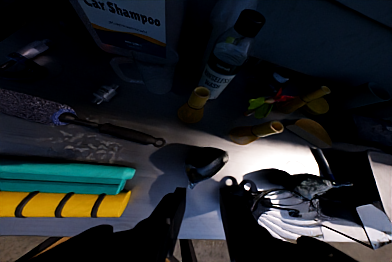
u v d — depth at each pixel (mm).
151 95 276
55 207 147
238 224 52
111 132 197
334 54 326
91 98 242
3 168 158
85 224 178
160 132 251
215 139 276
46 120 178
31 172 164
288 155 309
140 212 198
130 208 196
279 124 203
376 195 265
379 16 238
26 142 194
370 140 327
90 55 274
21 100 171
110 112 241
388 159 342
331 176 304
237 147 282
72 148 205
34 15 331
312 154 329
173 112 274
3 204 139
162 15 196
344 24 263
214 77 210
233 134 292
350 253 1123
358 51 311
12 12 278
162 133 251
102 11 198
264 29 290
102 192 171
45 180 164
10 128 195
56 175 170
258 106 260
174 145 249
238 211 59
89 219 181
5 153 183
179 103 286
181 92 298
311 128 322
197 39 334
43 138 201
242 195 223
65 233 170
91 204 157
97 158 209
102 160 210
